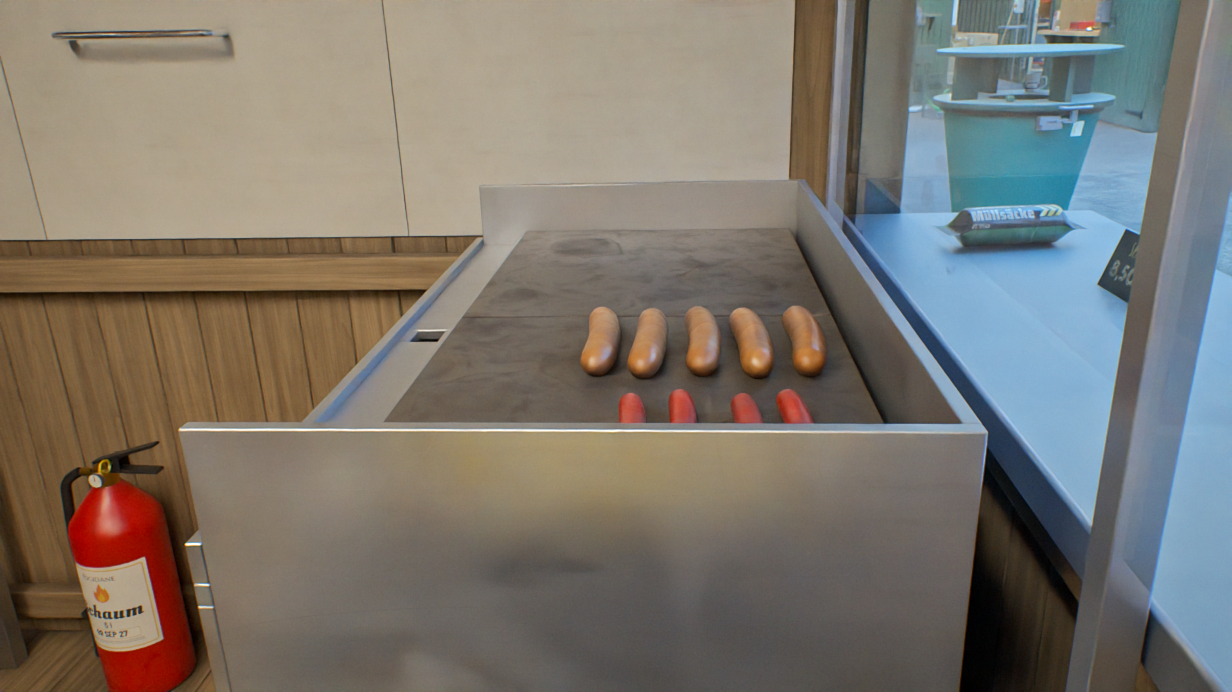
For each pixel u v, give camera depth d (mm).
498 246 1437
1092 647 499
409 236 1598
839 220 1433
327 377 1701
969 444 548
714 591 596
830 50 1446
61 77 1541
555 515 585
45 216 1627
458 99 1507
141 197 1602
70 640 1920
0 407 1770
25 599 1876
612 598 603
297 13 1479
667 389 808
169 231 1620
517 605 610
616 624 610
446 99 1508
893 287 1104
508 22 1460
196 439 584
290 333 1677
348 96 1518
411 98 1512
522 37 1467
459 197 1562
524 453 571
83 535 1619
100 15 1502
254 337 1685
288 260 1590
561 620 612
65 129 1571
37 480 1820
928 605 588
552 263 1240
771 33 1439
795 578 588
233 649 639
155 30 1451
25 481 1823
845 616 595
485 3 1453
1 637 1816
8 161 1597
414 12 1466
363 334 1666
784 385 809
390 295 1637
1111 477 475
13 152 1591
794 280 1127
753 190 1390
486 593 609
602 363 831
